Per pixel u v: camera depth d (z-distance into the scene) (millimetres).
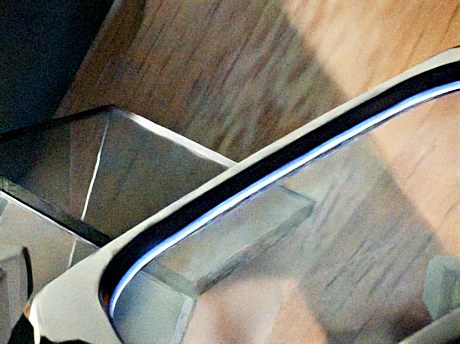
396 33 232
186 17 260
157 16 264
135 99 274
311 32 243
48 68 294
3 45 261
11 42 264
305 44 245
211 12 256
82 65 281
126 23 269
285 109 252
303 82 248
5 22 253
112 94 278
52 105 316
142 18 267
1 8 247
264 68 252
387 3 232
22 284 85
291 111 251
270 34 249
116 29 272
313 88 247
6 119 294
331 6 239
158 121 272
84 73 281
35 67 287
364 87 240
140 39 268
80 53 306
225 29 255
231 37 255
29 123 310
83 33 298
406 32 231
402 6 230
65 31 287
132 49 271
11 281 83
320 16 241
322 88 245
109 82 277
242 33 253
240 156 262
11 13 253
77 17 287
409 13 230
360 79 240
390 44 234
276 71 251
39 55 283
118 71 275
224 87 259
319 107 247
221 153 265
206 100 263
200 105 264
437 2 226
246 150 261
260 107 255
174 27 262
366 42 237
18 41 267
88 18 293
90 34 302
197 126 266
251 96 256
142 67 270
